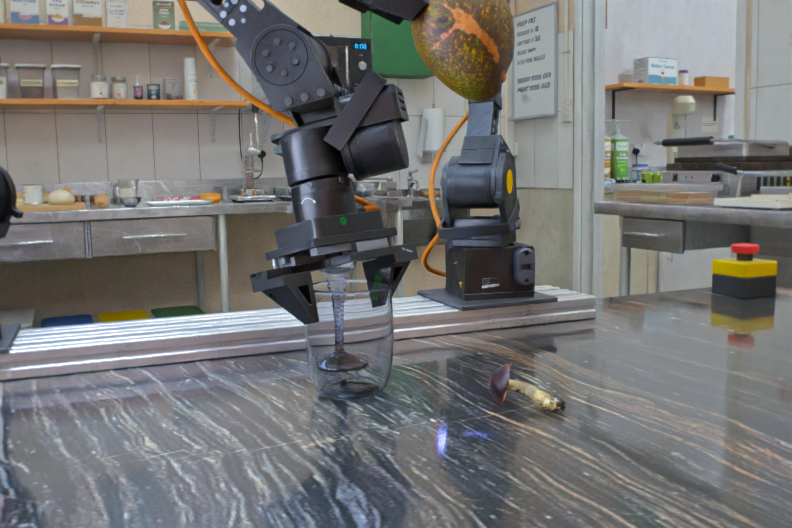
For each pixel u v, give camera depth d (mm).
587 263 3958
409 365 790
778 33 2755
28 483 498
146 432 597
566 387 699
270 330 849
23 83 3178
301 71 654
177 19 3595
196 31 686
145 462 534
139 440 579
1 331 819
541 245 4260
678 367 759
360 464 526
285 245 672
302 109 688
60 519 445
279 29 652
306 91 655
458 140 4279
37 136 3391
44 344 780
